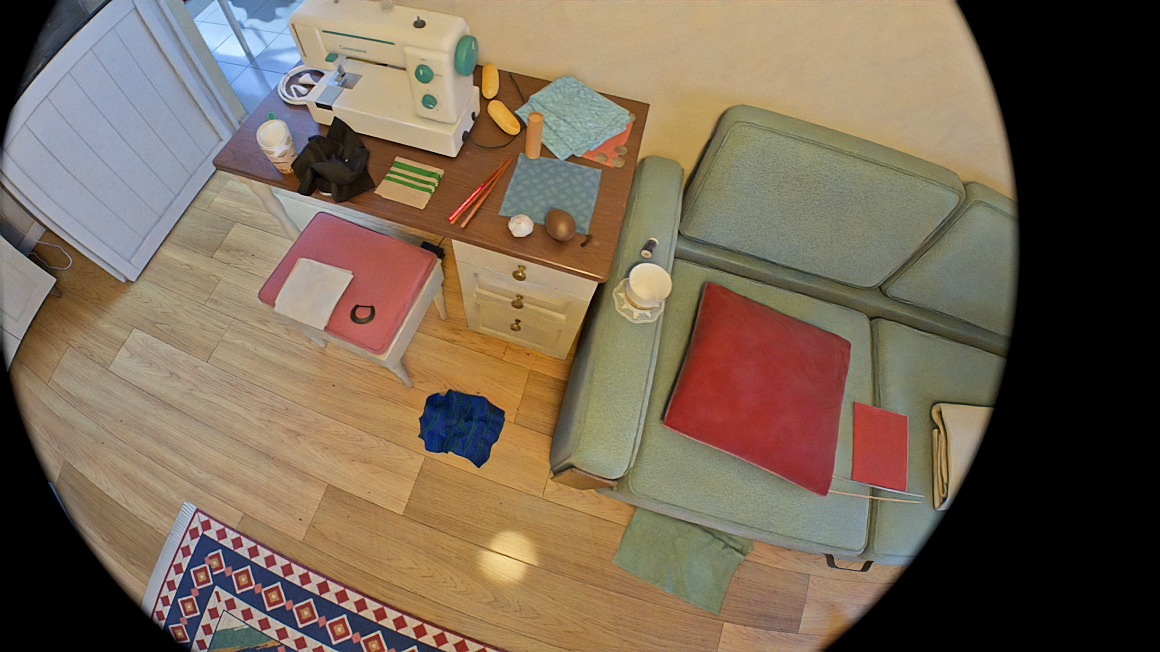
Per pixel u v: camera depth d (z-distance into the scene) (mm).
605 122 1072
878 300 1213
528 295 1137
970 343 1179
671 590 1208
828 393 968
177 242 1816
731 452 946
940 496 894
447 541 1285
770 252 1203
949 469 885
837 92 957
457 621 1173
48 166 1249
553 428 1458
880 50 839
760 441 920
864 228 1035
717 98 1092
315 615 1160
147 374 1523
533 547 1278
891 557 865
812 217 1081
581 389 969
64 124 1270
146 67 1528
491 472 1388
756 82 1017
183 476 1350
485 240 938
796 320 1088
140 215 1680
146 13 1439
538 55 1165
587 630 1160
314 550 1260
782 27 888
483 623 1171
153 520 1270
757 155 1011
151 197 1712
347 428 1451
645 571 1237
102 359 1543
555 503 1342
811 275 1256
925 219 963
